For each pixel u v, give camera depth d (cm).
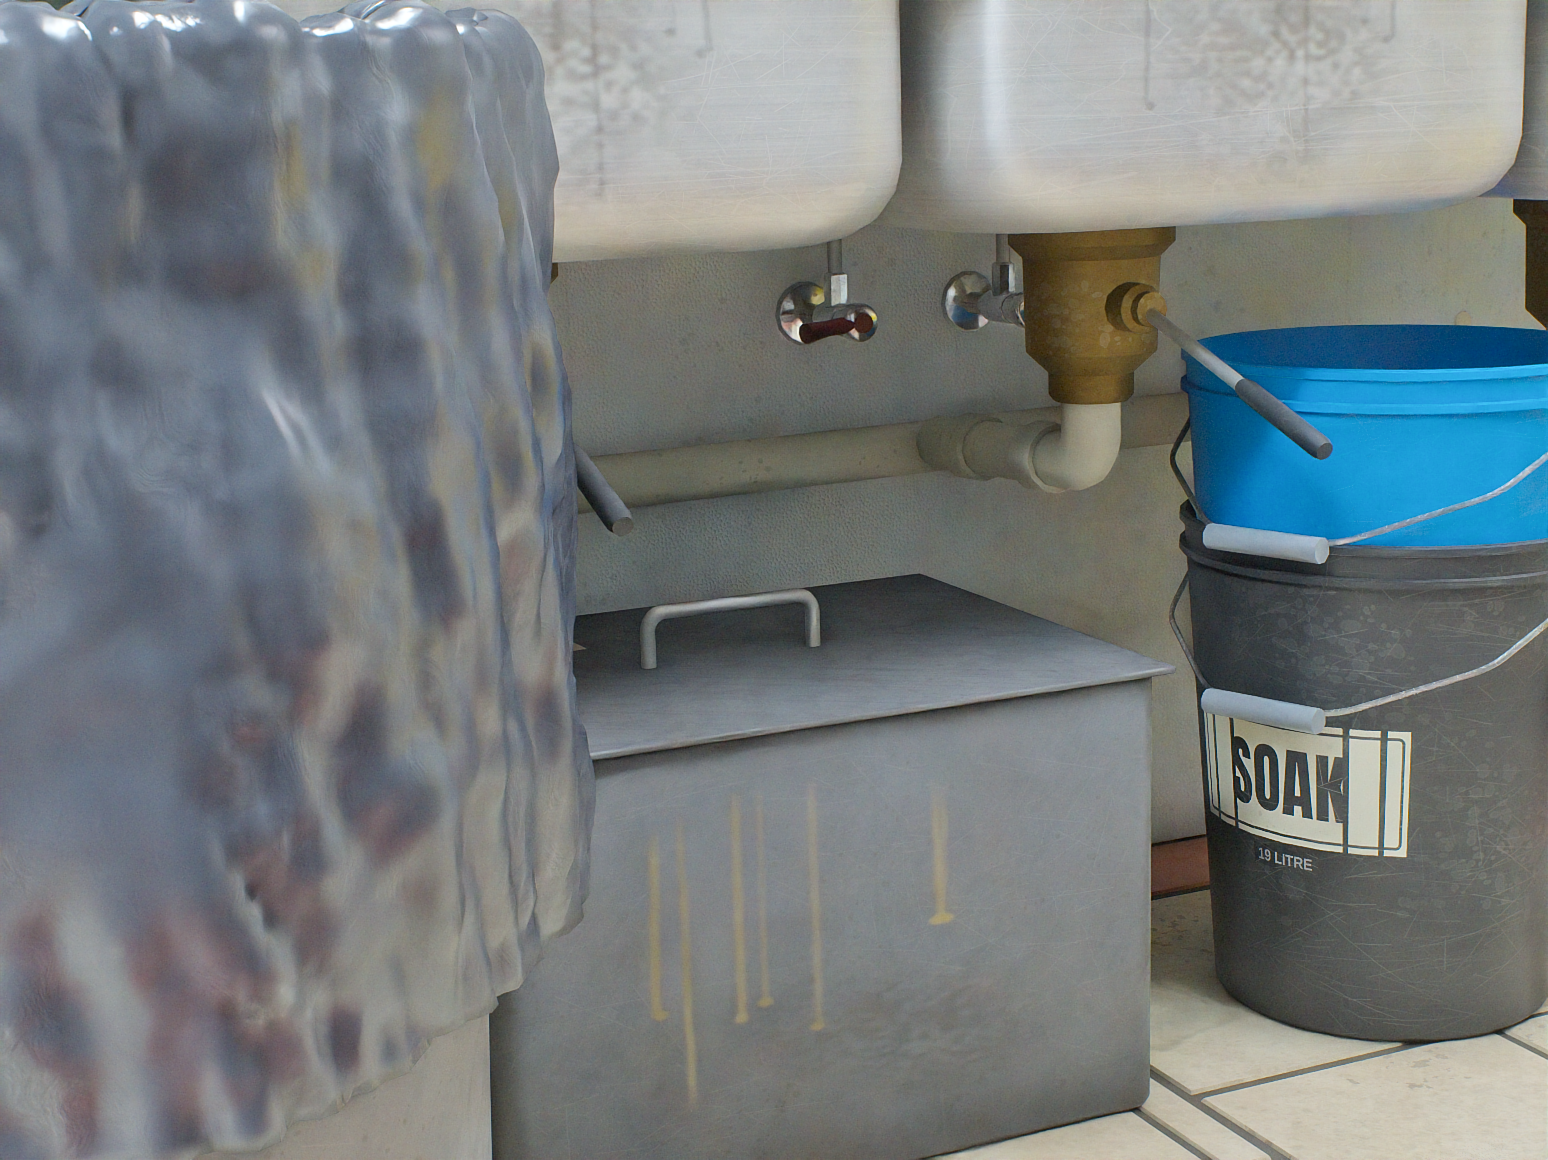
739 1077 142.2
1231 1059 163.3
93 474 68.2
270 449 71.7
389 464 76.5
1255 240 203.3
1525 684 158.7
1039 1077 151.6
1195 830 212.0
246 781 72.3
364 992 77.2
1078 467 162.6
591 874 135.6
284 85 71.3
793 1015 143.0
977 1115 150.1
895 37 129.5
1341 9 139.0
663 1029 139.4
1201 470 166.9
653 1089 139.9
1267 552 157.3
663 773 136.4
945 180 135.5
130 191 68.3
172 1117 72.7
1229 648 165.0
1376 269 209.2
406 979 80.0
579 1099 137.9
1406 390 152.8
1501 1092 156.7
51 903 70.1
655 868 137.3
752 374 185.7
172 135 68.6
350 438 74.7
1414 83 142.2
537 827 88.4
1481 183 147.1
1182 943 185.7
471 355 80.3
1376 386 153.3
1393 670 157.4
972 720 144.6
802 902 141.9
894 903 144.6
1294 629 159.8
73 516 68.4
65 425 67.9
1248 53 136.8
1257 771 165.1
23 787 69.1
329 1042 76.3
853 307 176.9
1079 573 201.9
